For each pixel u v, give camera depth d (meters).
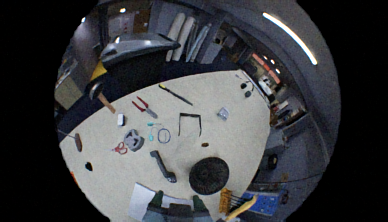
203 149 0.460
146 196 0.151
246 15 0.687
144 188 0.183
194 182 0.304
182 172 0.338
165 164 0.333
